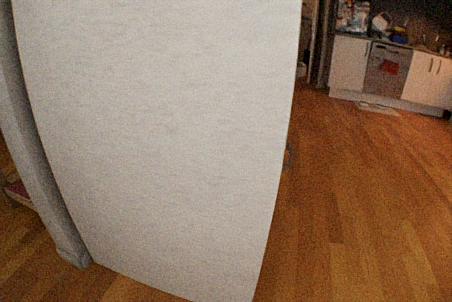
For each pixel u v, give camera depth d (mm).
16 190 804
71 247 650
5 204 937
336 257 781
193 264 526
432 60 2248
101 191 499
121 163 432
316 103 2665
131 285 672
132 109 365
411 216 943
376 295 617
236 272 493
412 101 2591
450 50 2492
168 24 284
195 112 335
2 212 883
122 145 409
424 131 2034
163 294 655
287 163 598
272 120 308
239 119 321
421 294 582
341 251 804
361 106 2691
